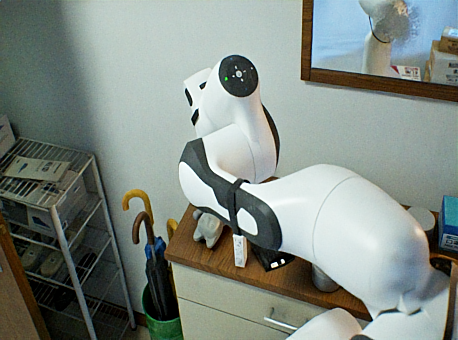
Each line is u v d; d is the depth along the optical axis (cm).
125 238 201.3
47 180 169.1
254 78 75.7
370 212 52.1
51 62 165.8
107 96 164.0
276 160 78.7
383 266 49.4
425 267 51.3
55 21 155.9
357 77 124.4
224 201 67.7
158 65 149.0
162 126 161.3
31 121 185.8
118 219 196.5
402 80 121.3
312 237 57.1
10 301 148.0
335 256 53.9
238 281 127.2
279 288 122.3
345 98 130.6
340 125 135.4
